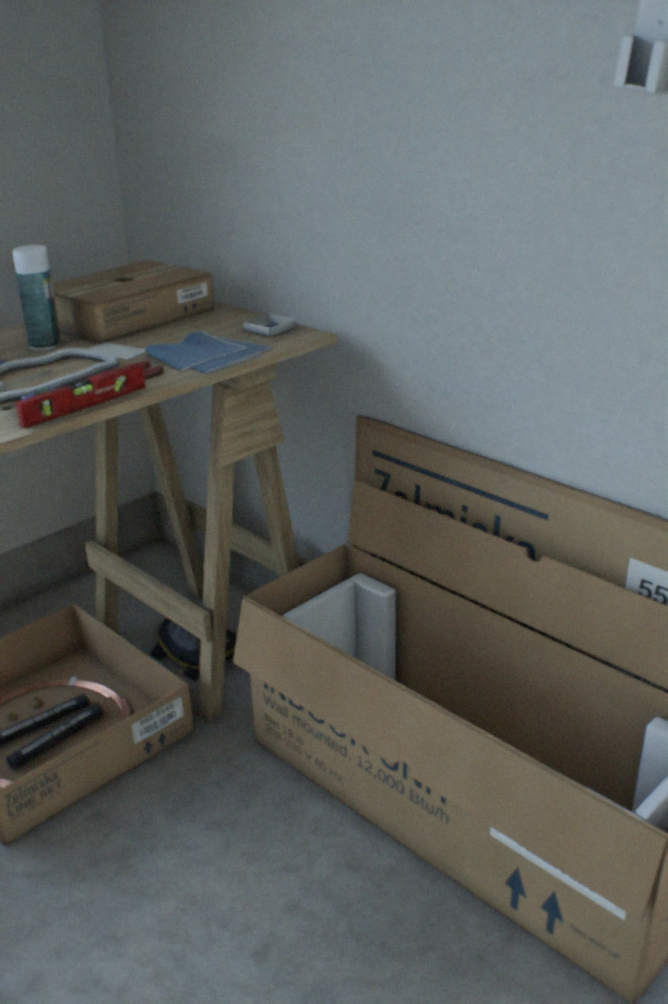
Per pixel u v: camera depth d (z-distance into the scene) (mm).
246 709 2045
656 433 1484
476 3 1450
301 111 1788
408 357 1808
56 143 2145
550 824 1362
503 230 1559
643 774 1535
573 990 1426
